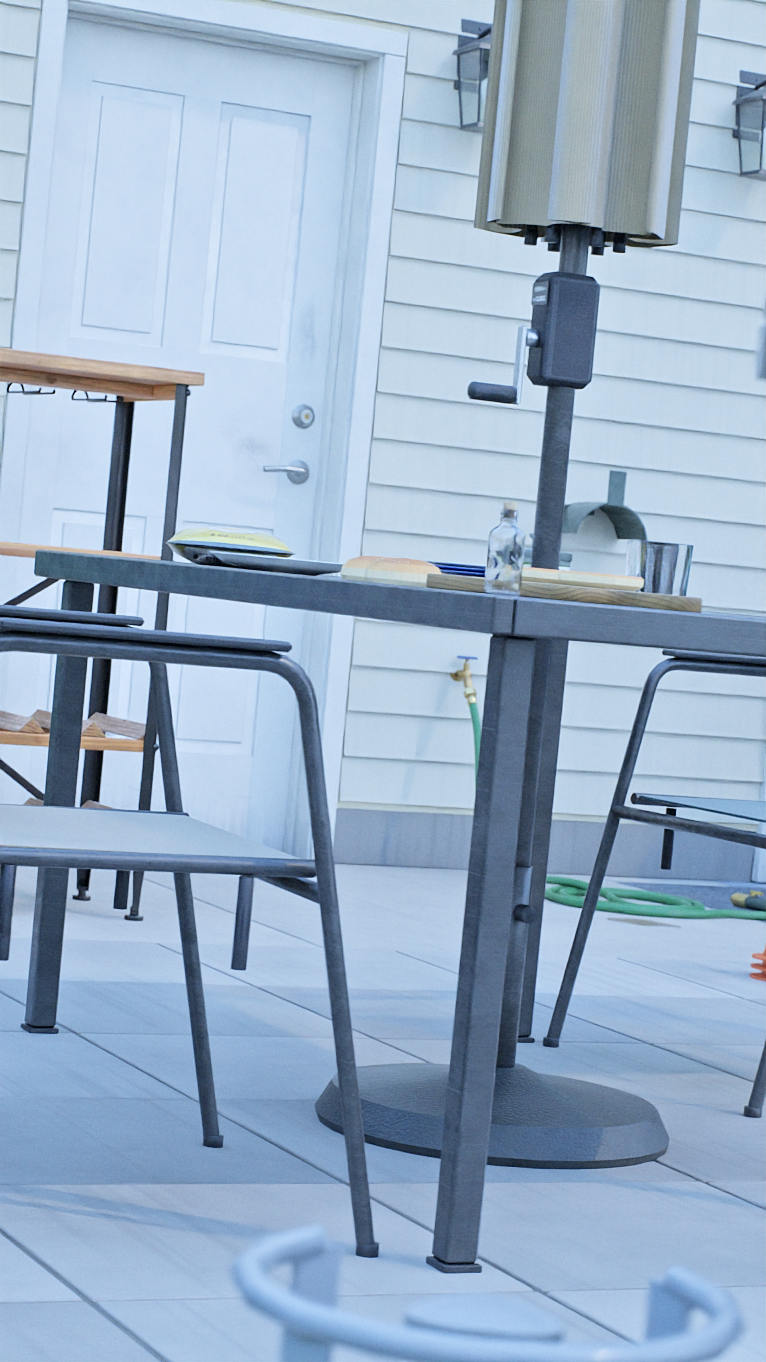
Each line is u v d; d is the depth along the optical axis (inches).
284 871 123.34
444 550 292.91
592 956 235.33
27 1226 123.87
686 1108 167.77
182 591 151.39
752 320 305.86
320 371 291.38
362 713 290.58
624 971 226.53
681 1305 47.43
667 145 150.91
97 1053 167.96
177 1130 147.65
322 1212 131.92
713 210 302.63
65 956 206.30
